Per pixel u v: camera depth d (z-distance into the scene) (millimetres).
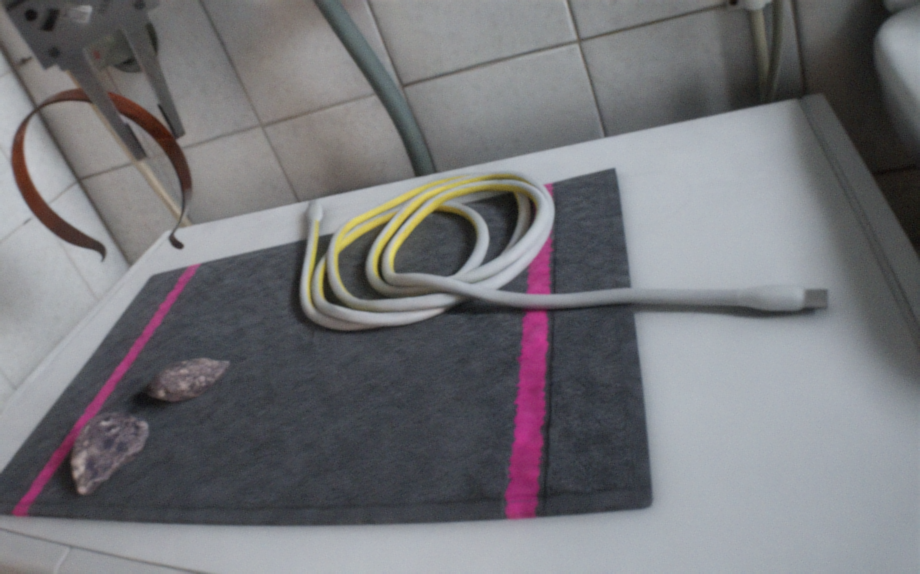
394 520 264
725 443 229
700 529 206
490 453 272
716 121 428
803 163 347
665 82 474
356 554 260
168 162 726
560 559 221
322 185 658
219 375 402
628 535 217
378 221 494
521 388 297
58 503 361
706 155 399
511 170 454
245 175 692
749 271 298
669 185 389
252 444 341
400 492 274
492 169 510
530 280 363
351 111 599
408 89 566
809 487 199
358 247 482
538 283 358
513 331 333
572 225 390
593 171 443
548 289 350
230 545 291
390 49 552
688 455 233
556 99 517
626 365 280
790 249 297
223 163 695
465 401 305
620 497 227
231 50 615
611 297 313
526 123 539
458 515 252
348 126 609
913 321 233
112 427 372
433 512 258
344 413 333
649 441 246
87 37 333
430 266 420
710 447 231
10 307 702
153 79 402
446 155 585
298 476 307
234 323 461
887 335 232
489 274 367
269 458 326
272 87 620
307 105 615
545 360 305
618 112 502
